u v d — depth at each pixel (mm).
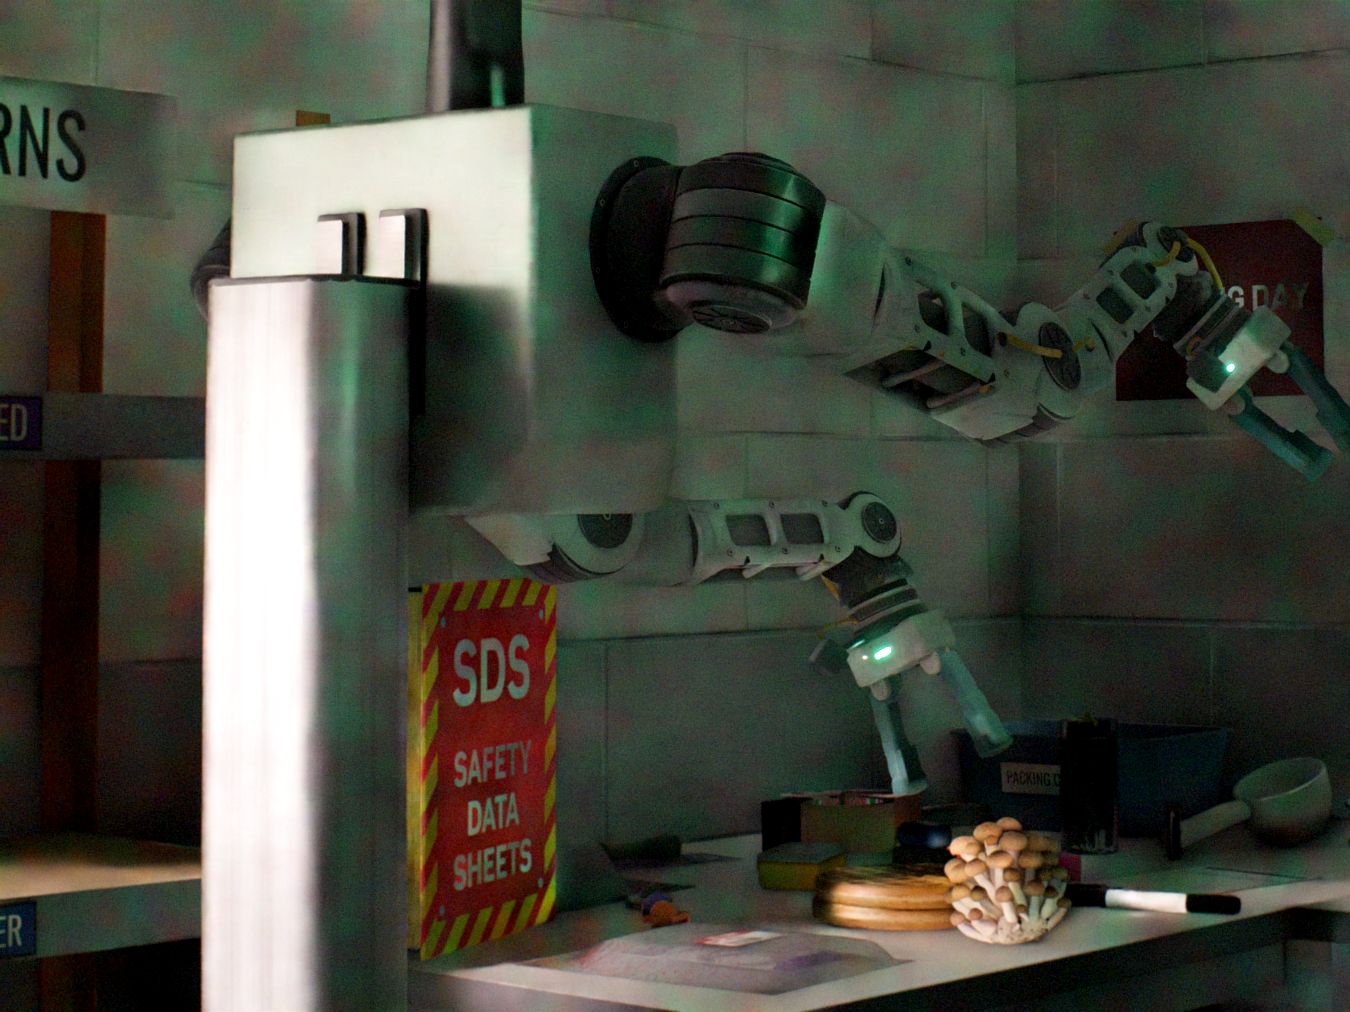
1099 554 3683
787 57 3493
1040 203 3790
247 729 1903
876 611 2559
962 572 3669
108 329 2723
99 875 2324
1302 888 2841
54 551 2640
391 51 3019
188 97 2816
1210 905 2667
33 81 2257
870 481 3547
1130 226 3696
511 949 2483
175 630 2752
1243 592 3545
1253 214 3585
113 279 2732
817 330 1993
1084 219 3744
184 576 2765
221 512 1935
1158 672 3612
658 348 2038
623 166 2019
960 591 3663
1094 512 3694
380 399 1925
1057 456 3738
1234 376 2488
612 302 1999
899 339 2056
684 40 3358
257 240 2090
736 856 3131
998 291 3771
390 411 1932
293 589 1890
